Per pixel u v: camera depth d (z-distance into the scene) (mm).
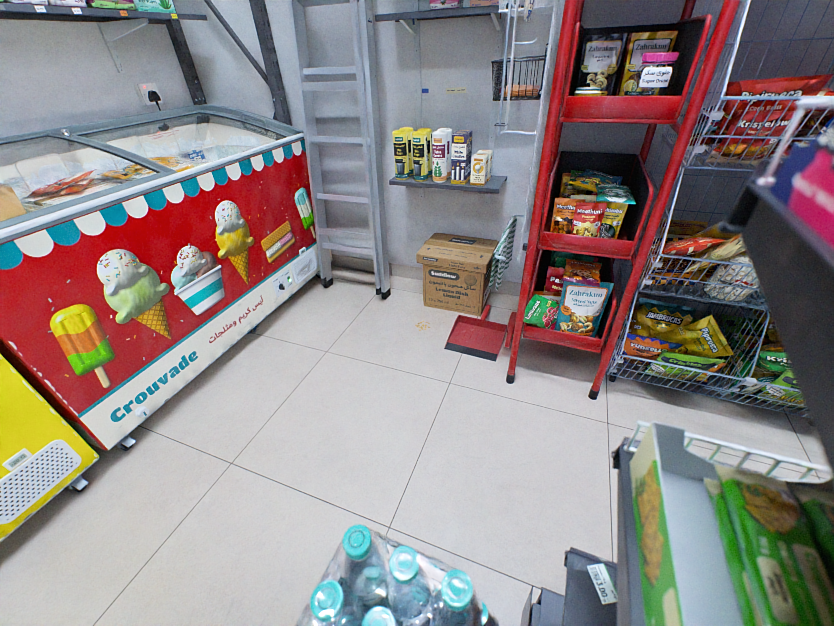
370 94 1536
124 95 1693
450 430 1325
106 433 1188
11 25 1326
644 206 1067
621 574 345
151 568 1003
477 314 1868
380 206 1780
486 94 1521
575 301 1292
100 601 946
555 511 1082
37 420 1012
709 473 367
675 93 966
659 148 1331
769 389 1221
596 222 1141
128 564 1013
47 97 1450
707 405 1369
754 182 241
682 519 347
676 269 1168
